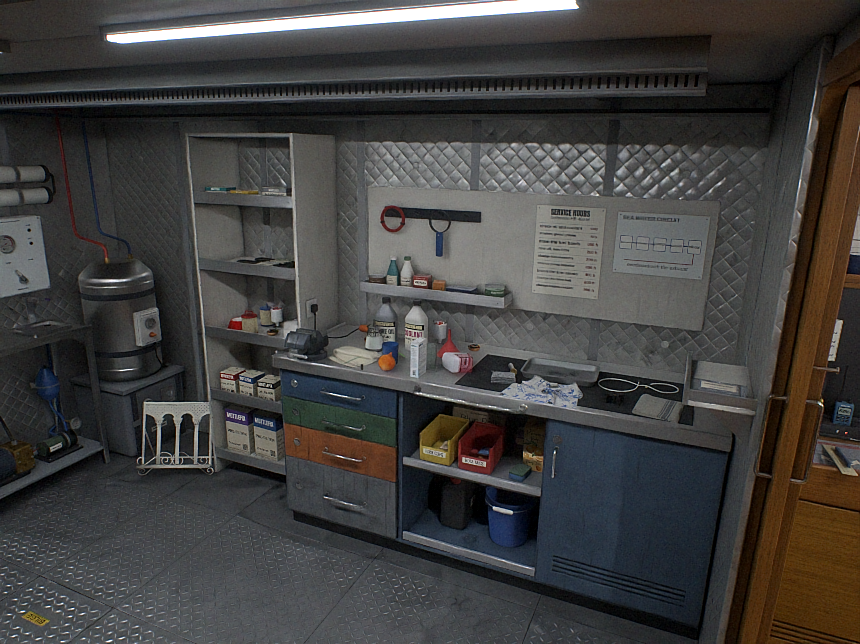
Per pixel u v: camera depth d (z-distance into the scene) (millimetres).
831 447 2153
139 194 3696
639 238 2573
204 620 2399
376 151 2988
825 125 1386
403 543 2806
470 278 2934
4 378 3317
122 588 2563
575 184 2643
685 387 1693
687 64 1412
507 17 1242
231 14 1242
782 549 1663
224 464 3542
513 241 2802
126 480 3394
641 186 2537
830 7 1098
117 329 3511
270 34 1469
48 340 3135
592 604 2482
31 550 2791
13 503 3154
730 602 1745
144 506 3153
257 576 2653
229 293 3400
